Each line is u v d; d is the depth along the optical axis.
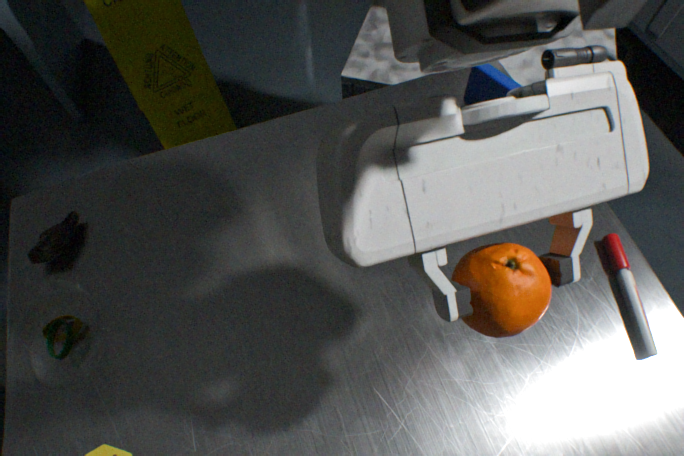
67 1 2.003
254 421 0.407
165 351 0.442
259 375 0.426
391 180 0.212
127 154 1.742
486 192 0.224
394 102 0.591
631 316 0.429
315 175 0.539
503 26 0.199
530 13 0.189
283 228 0.504
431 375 0.419
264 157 0.556
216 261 0.488
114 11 1.207
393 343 0.435
